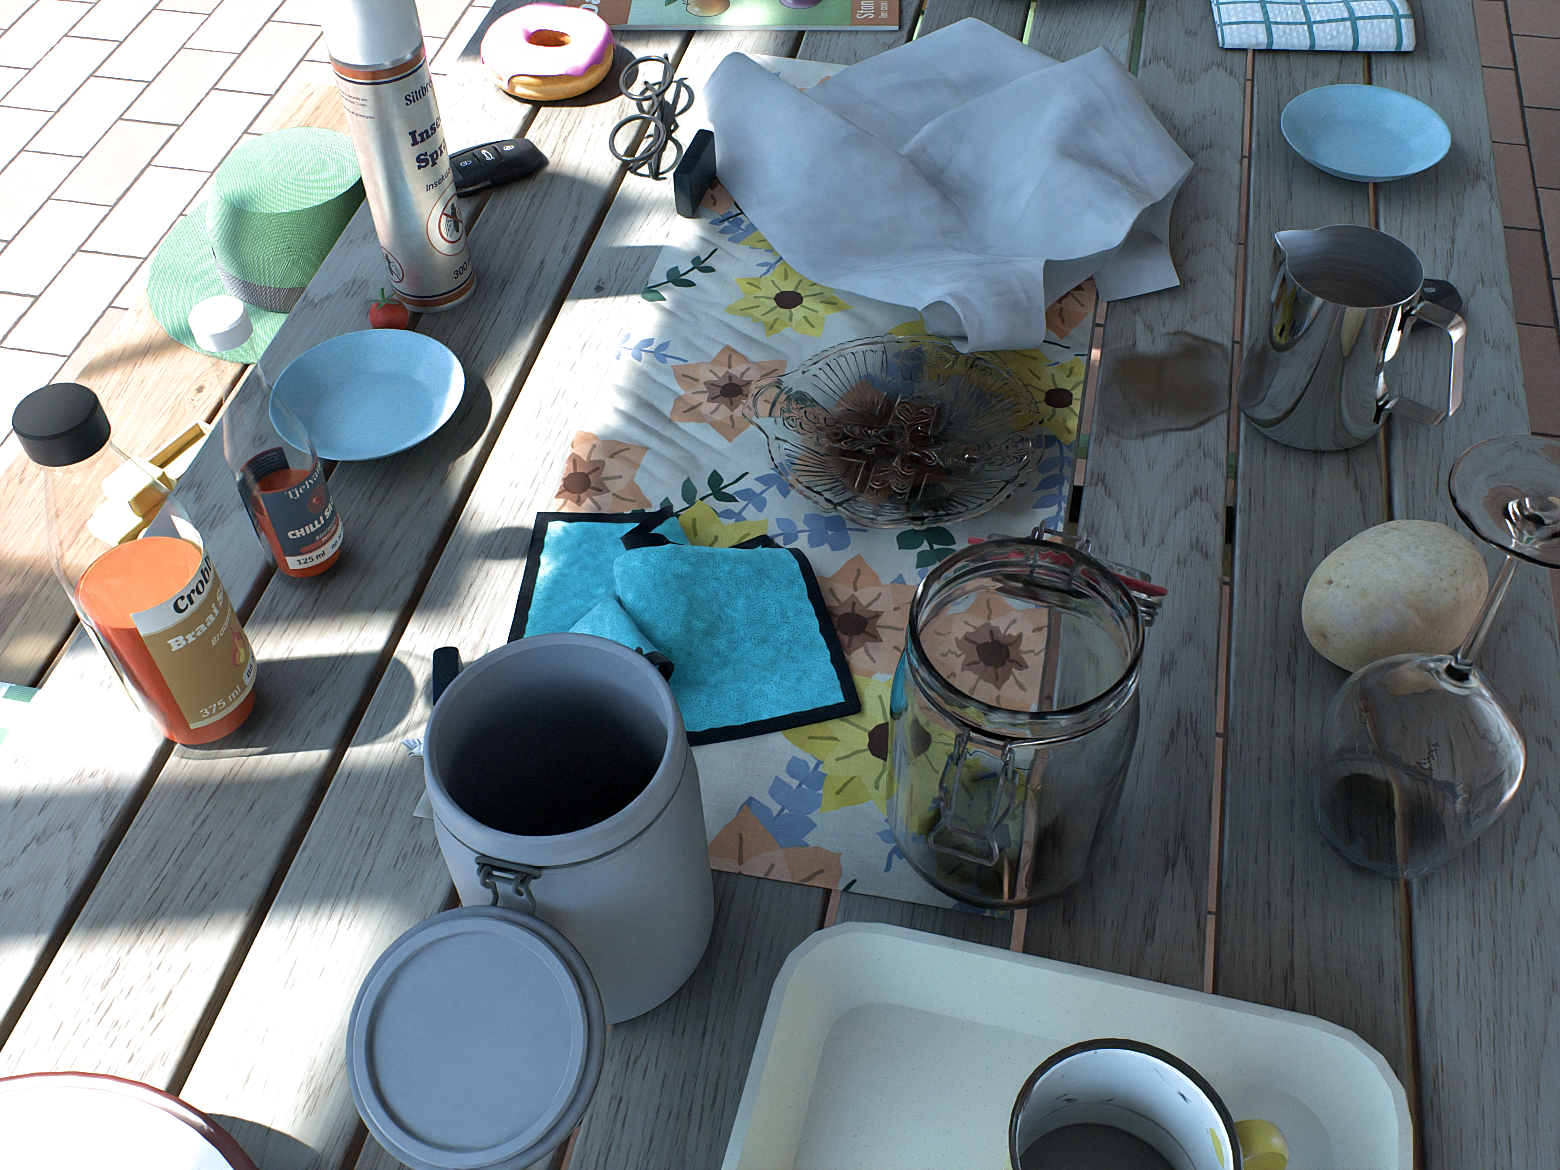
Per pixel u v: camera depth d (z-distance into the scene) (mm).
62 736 811
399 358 987
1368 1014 696
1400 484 910
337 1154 664
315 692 826
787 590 848
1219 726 1700
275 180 1444
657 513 874
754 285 1042
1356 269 922
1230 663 830
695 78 1212
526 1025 581
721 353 997
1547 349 2093
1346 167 1111
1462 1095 671
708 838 761
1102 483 916
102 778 793
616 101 1193
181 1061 695
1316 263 923
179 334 1467
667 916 647
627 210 1101
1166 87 1190
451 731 630
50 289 2243
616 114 1181
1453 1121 664
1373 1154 639
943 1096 671
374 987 589
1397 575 775
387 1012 589
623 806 744
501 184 1122
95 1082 635
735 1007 704
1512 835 755
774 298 1032
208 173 2425
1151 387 968
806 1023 688
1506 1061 680
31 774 795
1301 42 1212
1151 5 1270
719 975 715
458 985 589
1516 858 746
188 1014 707
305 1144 667
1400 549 783
